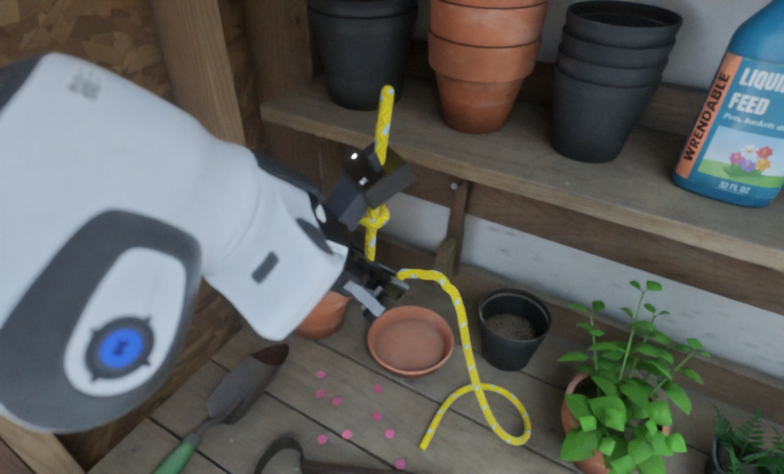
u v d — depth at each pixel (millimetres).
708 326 679
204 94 656
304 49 657
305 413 689
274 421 678
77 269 209
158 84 666
